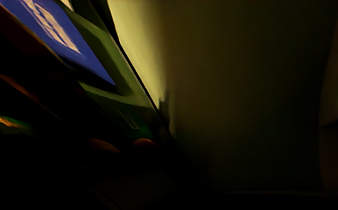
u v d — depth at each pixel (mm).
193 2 178
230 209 320
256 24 139
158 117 374
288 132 147
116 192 253
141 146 262
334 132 127
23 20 242
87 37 300
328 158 137
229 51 162
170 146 387
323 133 131
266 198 202
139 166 294
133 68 368
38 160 214
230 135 213
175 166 385
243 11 144
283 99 139
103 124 268
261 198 211
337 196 137
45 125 213
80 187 227
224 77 177
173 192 359
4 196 198
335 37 107
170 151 383
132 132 291
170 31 220
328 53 116
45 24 255
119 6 289
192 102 249
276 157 170
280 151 163
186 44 205
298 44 124
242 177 243
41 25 252
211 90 201
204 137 274
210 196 380
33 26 246
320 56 118
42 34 249
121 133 285
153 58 281
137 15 262
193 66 210
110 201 245
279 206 191
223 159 261
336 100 98
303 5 120
